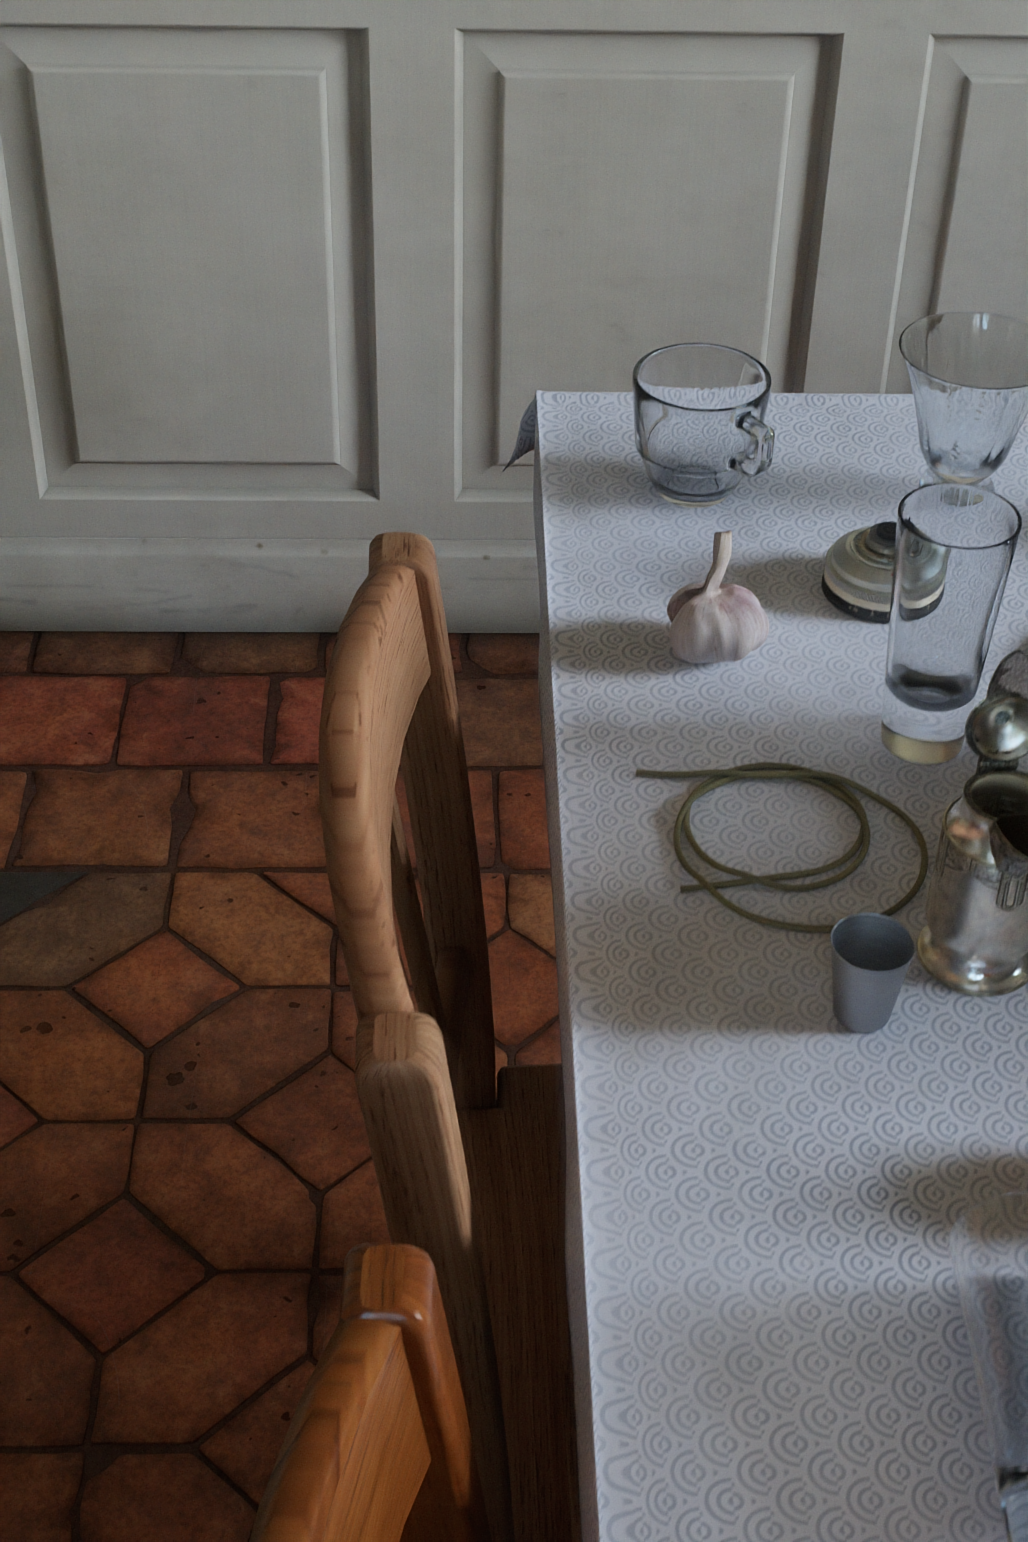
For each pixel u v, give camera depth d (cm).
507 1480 103.0
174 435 238.0
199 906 217.7
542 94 214.9
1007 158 220.1
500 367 233.7
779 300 230.0
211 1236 186.0
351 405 236.9
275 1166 192.2
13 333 229.6
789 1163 92.9
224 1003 207.7
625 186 221.1
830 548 126.3
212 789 231.8
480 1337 95.3
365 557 247.5
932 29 211.3
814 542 130.2
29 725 239.6
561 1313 124.5
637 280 227.6
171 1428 171.3
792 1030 99.0
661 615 124.0
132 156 218.0
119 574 248.2
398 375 233.7
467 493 244.0
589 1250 89.0
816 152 220.3
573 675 119.4
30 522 244.3
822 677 119.8
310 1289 182.3
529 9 209.3
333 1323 179.3
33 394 235.2
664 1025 99.1
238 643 252.2
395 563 111.4
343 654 102.7
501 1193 131.2
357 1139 194.6
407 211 222.0
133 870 222.0
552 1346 122.8
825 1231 90.2
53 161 218.1
